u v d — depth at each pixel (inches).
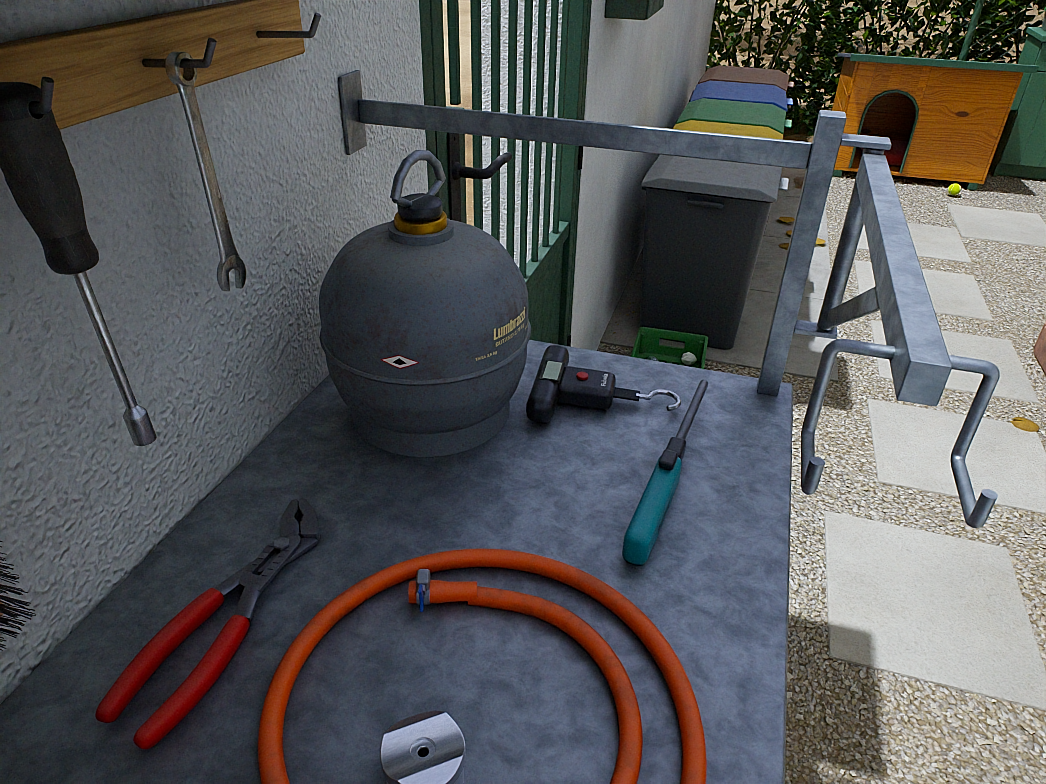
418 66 37.94
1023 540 78.51
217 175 25.11
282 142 28.22
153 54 20.79
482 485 28.07
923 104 166.46
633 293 124.37
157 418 24.46
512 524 26.37
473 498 27.46
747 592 24.01
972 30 180.87
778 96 140.29
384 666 21.47
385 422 28.26
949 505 82.83
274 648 21.90
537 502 27.35
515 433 30.79
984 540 78.40
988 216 158.35
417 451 29.28
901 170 174.21
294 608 23.12
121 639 22.06
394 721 20.06
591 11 70.92
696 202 97.63
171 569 24.34
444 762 17.61
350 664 21.50
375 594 23.45
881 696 62.83
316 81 29.62
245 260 27.37
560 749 19.49
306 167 30.03
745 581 24.39
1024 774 57.45
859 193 26.33
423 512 26.79
